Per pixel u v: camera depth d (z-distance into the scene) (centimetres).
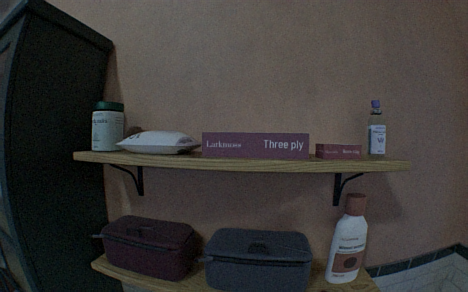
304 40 50.7
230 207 54.4
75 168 46.3
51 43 32.8
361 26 48.2
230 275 38.2
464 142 43.5
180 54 55.1
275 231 49.0
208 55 54.1
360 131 49.6
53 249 33.7
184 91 55.2
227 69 53.5
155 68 56.2
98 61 52.9
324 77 50.4
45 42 30.8
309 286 39.3
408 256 47.5
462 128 43.6
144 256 40.4
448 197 45.1
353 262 37.6
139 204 58.0
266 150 37.6
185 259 43.2
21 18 22.5
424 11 43.8
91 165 53.3
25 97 28.2
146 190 57.5
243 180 53.8
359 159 35.1
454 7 38.8
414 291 45.8
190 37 54.6
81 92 47.5
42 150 34.5
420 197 47.0
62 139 41.4
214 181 54.8
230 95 53.6
